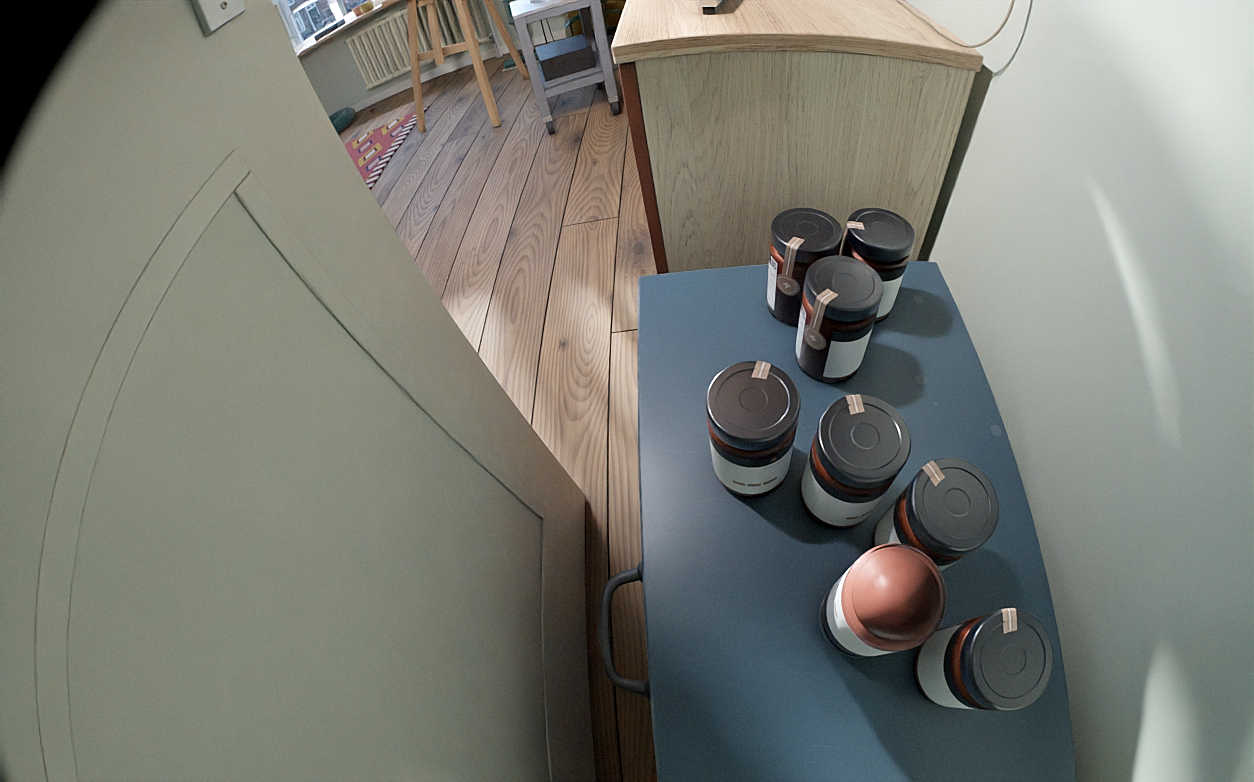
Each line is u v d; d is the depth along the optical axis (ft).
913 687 1.300
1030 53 1.028
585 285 3.940
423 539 1.297
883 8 1.430
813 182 1.867
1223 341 0.712
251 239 0.588
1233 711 0.658
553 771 1.906
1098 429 1.268
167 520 0.427
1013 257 1.570
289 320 0.749
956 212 1.914
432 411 1.385
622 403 3.456
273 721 0.588
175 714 0.355
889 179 1.847
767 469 1.345
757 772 1.227
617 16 5.926
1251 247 0.546
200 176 0.394
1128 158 0.841
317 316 0.845
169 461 0.438
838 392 1.684
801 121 1.579
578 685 2.527
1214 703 0.733
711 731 1.277
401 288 1.205
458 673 1.365
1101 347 1.193
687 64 1.321
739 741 1.264
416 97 5.175
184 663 0.410
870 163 1.769
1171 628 0.946
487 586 1.681
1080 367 1.316
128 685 0.271
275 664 0.640
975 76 1.394
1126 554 1.162
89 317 0.222
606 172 4.656
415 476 1.286
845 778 1.208
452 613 1.402
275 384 0.721
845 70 1.359
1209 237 0.666
